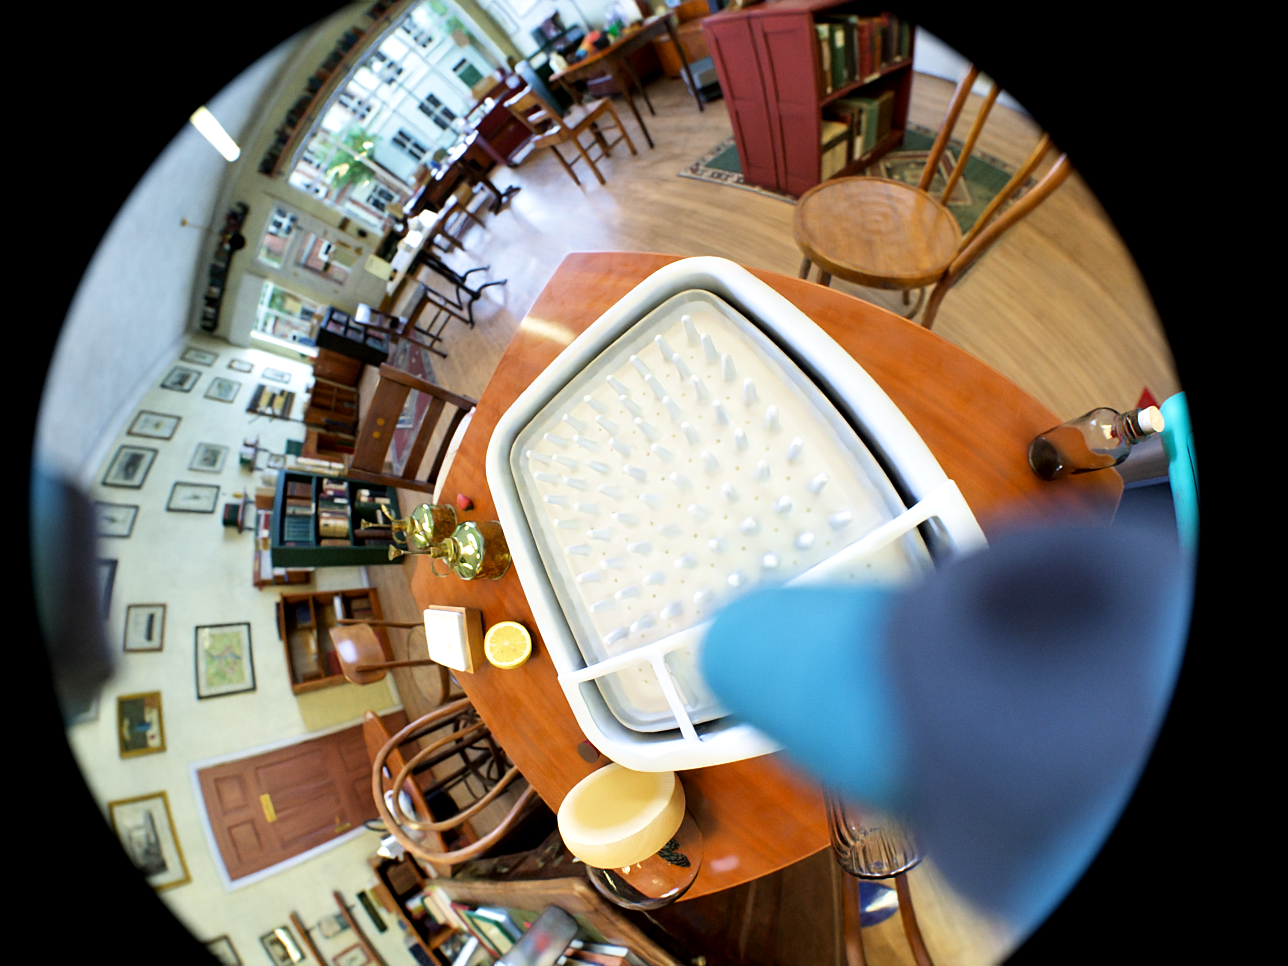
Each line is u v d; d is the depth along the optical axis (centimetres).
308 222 197.6
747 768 20.2
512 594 36.0
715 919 26.3
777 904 30.6
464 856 36.1
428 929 93.1
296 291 265.6
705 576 19.9
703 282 18.7
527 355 37.5
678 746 17.0
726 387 19.6
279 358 316.6
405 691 228.6
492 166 260.6
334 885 79.8
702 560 20.1
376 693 222.6
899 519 11.3
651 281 19.7
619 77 63.3
